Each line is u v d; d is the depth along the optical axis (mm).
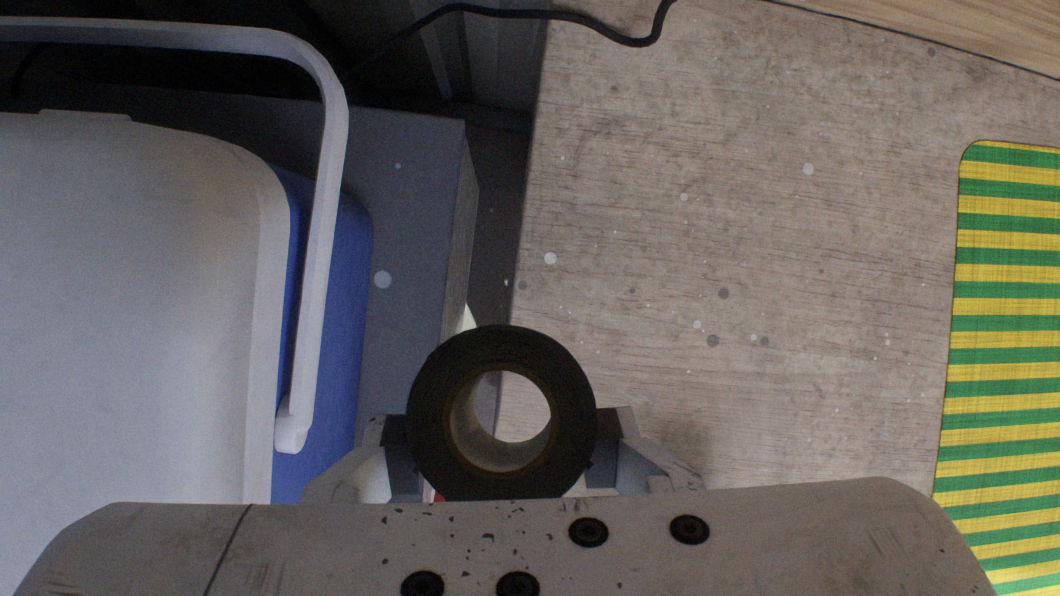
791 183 489
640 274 491
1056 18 382
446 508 138
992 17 410
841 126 486
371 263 534
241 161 243
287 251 280
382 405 548
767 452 513
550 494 165
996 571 540
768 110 481
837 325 504
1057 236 505
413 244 534
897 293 504
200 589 116
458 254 744
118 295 196
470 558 124
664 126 479
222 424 229
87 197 192
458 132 526
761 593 115
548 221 482
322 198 294
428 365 168
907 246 500
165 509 135
